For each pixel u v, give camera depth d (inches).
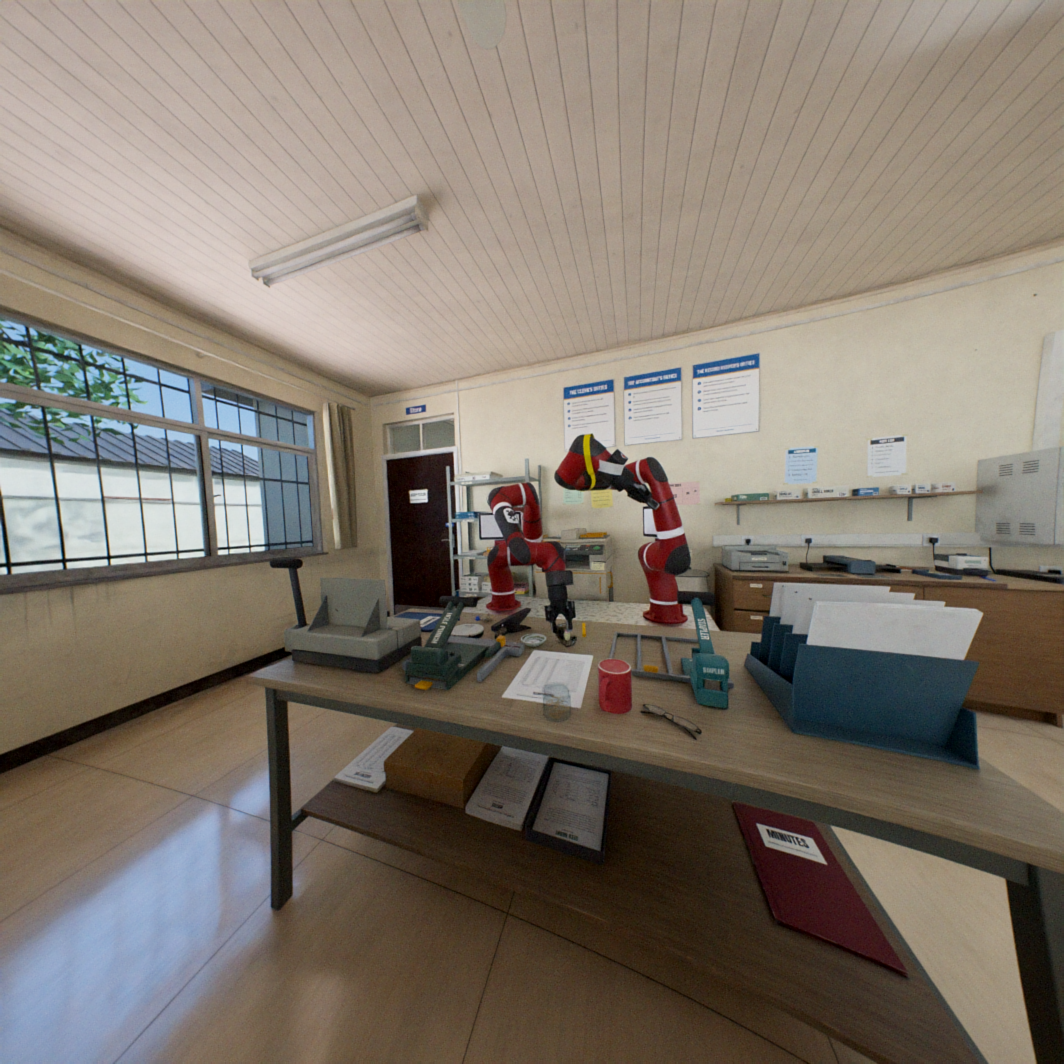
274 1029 32.88
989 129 60.01
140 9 43.93
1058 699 72.18
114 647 81.80
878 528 97.42
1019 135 61.75
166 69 48.15
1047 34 50.82
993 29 49.17
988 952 37.82
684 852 36.17
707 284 88.41
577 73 47.34
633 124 53.04
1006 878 20.08
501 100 49.62
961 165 64.80
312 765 64.12
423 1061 30.35
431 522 148.97
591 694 32.37
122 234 71.77
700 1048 30.60
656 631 49.34
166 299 89.78
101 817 57.12
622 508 120.74
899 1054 24.78
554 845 36.53
